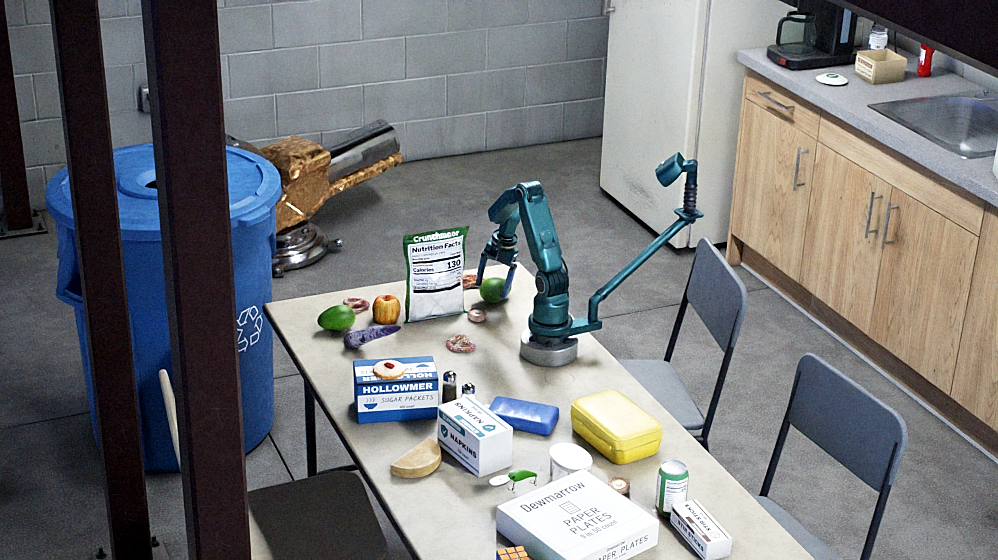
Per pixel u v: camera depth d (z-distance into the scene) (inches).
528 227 145.60
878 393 202.86
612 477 130.39
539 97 279.42
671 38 229.84
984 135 203.22
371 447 133.66
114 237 144.67
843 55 215.55
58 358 205.37
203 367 98.92
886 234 195.30
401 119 269.71
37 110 242.45
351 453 133.61
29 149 244.54
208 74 90.50
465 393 137.16
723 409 197.96
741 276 234.52
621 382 145.30
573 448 129.88
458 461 132.00
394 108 268.22
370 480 129.47
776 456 147.11
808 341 215.73
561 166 274.16
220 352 98.96
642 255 149.53
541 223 145.67
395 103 267.87
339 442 188.17
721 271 160.23
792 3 210.54
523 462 132.14
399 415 137.49
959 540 172.95
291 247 231.81
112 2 239.85
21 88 239.79
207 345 98.34
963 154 185.06
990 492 182.04
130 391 152.46
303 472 181.89
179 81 89.95
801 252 217.14
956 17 22.37
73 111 137.80
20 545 167.26
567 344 147.97
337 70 260.63
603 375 146.44
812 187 211.91
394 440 134.81
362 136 241.43
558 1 272.42
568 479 125.69
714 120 231.36
